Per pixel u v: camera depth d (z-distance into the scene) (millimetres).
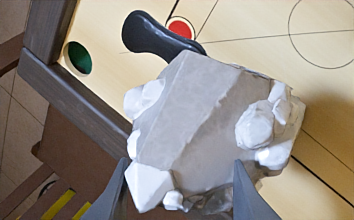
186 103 207
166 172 191
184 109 205
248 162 221
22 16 1505
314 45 335
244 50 370
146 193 188
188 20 384
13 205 993
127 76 454
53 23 445
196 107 205
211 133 205
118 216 186
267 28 349
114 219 176
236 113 213
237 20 359
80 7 440
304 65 348
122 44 436
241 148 217
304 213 422
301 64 349
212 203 222
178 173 196
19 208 2303
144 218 971
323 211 409
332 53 329
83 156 973
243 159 219
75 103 488
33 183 1037
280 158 220
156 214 941
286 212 434
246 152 220
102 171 963
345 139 360
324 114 359
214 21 371
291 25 337
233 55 378
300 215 426
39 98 1683
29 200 2177
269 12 341
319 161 384
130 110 226
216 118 206
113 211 176
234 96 212
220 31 373
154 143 198
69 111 501
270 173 247
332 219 408
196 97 208
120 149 487
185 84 211
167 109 205
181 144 198
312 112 365
